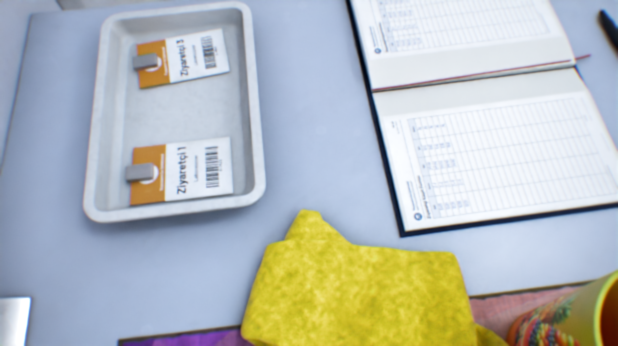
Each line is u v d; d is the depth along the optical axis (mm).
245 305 330
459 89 403
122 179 373
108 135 379
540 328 260
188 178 369
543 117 385
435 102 396
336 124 395
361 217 358
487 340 304
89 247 351
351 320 308
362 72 417
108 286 338
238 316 327
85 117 403
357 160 379
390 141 378
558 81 404
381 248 334
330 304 311
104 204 355
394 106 395
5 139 395
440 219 349
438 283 307
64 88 417
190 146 381
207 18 430
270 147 386
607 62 418
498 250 344
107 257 348
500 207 352
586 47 426
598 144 374
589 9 446
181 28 435
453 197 356
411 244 348
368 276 324
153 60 414
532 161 368
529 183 360
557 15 443
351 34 438
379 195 365
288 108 403
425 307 303
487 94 398
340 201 364
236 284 337
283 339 292
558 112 387
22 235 357
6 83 406
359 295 318
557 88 399
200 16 427
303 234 331
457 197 356
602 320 292
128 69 421
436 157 371
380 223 355
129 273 342
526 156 370
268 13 452
